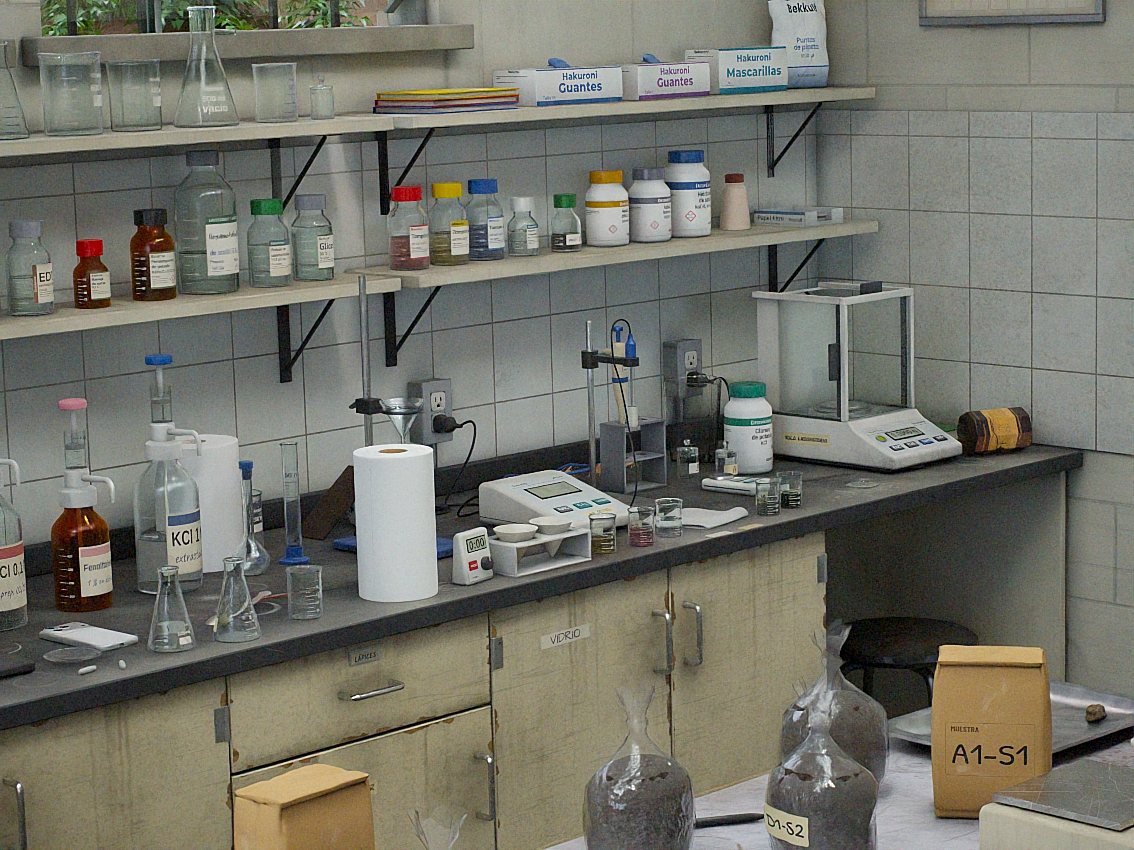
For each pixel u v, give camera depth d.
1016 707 2.733
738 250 5.266
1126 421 4.944
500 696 3.993
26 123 3.896
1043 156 5.002
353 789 2.381
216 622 3.661
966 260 5.166
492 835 4.008
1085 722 3.112
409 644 3.851
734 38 5.208
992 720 2.739
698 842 2.718
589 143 4.939
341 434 4.574
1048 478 5.055
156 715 3.536
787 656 4.469
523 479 4.436
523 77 4.637
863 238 5.346
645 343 5.098
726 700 4.367
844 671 4.900
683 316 5.168
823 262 5.431
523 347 4.867
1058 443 5.063
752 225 5.230
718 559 4.319
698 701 4.317
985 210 5.117
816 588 4.507
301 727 3.719
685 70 4.886
